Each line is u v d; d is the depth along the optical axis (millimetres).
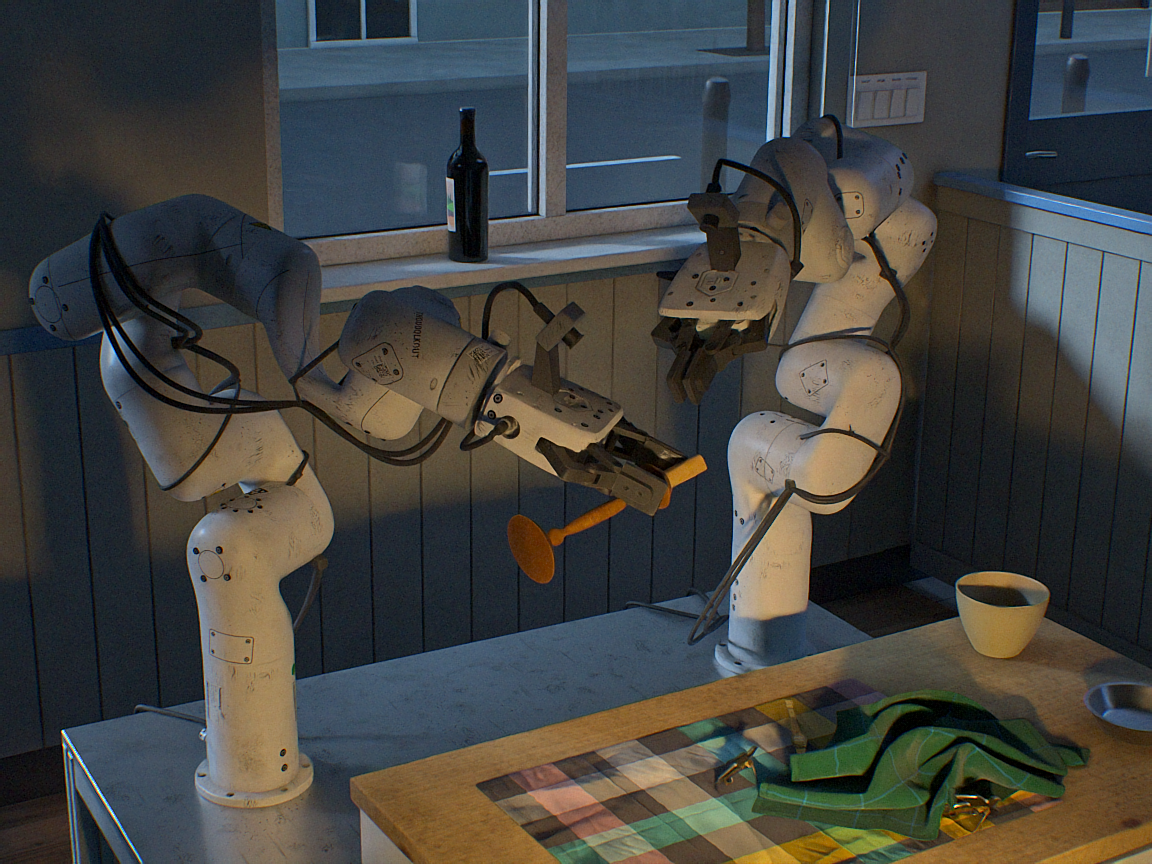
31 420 3227
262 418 1888
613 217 3819
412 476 3671
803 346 2128
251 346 3410
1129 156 4707
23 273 3155
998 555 4199
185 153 3247
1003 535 4175
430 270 3481
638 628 2323
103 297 1679
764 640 2186
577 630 2315
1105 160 4665
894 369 2081
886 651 1964
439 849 1566
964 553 4300
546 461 1502
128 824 1844
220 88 3248
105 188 3189
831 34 3923
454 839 1582
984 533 4229
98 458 3312
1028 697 1860
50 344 3207
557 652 2251
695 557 4118
